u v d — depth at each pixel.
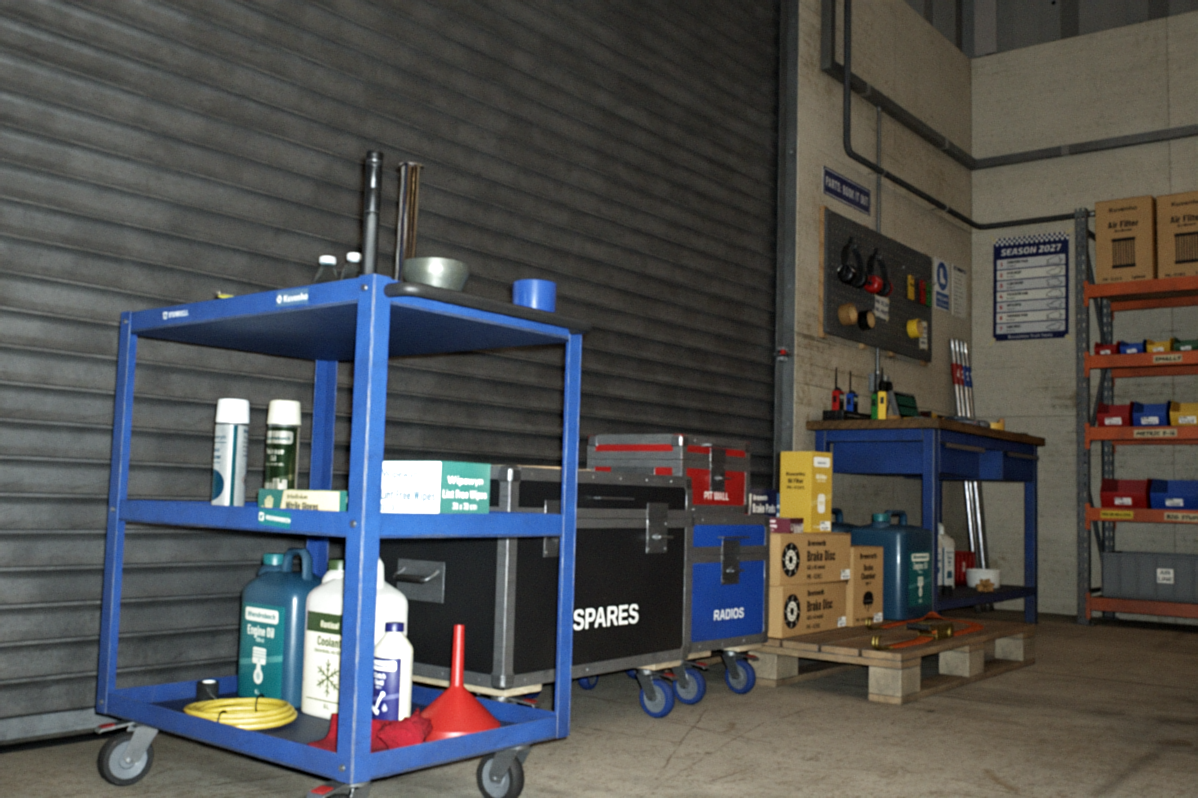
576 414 2.079
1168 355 5.430
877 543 4.177
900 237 5.812
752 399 4.753
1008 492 6.347
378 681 2.002
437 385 3.351
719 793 2.166
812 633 3.632
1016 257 6.430
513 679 2.409
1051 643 4.755
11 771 2.154
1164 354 5.442
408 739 1.810
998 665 3.885
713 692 3.312
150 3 2.653
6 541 2.364
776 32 5.003
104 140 2.561
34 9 2.443
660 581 2.861
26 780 2.093
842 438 4.864
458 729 1.935
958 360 6.298
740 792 2.178
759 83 4.898
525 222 3.679
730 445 3.347
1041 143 6.400
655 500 2.854
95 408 2.527
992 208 6.546
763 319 4.860
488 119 3.557
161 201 2.660
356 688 1.662
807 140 5.050
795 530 3.622
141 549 2.602
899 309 5.658
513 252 3.629
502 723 2.108
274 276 2.912
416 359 3.288
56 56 2.478
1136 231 5.634
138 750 2.082
